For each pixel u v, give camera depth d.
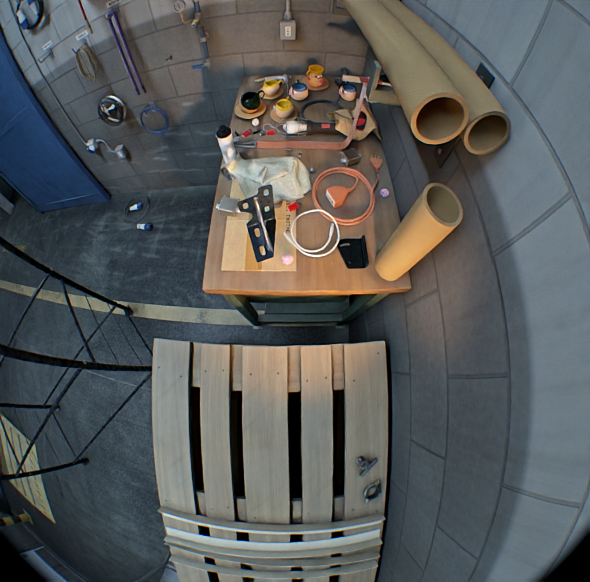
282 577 0.370
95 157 1.387
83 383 1.223
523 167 0.252
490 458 0.244
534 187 0.234
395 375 0.740
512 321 0.282
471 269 0.405
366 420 0.655
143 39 0.753
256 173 0.778
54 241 1.647
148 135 1.318
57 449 0.936
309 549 0.455
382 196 0.767
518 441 0.197
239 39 0.861
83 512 0.721
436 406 0.470
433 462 0.415
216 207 0.718
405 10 0.396
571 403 0.123
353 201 0.756
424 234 0.431
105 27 0.614
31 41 0.411
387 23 0.329
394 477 0.592
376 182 0.776
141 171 1.615
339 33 0.839
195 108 1.196
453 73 0.284
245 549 0.447
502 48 0.219
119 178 1.647
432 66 0.253
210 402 0.669
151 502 0.941
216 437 0.626
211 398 0.675
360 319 1.216
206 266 0.669
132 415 1.191
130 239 1.663
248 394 0.686
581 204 0.147
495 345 0.315
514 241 0.287
